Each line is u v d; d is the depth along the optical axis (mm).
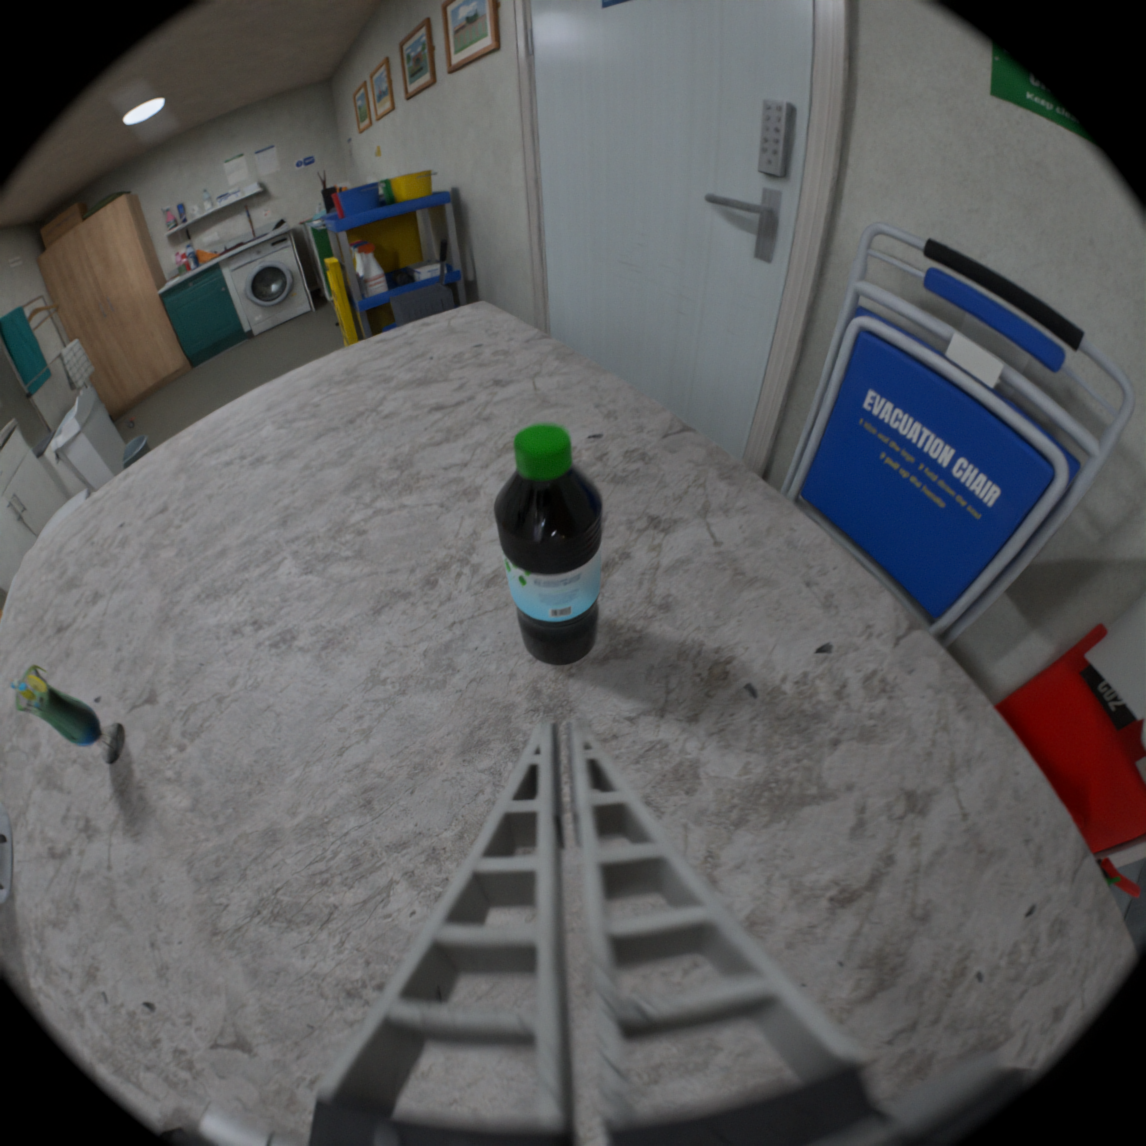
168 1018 150
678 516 466
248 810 289
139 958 179
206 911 229
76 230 1276
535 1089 169
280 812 292
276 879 257
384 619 402
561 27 558
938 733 304
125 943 183
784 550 434
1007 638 570
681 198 746
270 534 480
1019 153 171
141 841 254
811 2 198
